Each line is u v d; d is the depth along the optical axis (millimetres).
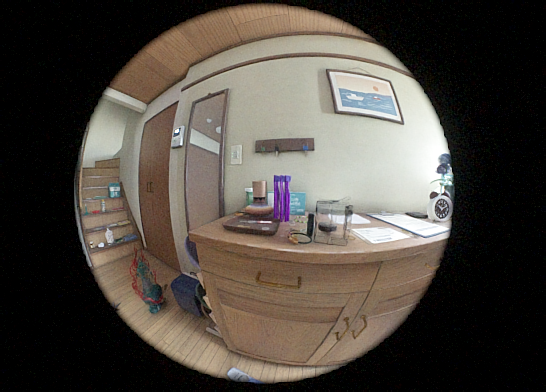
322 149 550
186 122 760
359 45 373
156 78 740
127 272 720
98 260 554
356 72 425
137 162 1161
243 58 611
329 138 536
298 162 585
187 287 602
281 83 569
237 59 624
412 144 391
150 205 1083
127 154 1293
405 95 350
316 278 219
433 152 331
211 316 445
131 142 1240
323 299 217
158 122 991
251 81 612
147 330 300
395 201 457
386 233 238
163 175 975
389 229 259
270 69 575
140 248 1211
